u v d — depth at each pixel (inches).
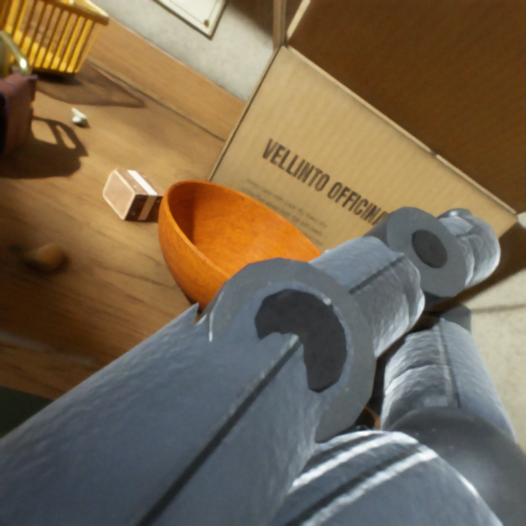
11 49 8.92
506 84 7.88
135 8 19.46
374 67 8.57
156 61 20.21
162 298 8.07
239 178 10.58
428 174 10.48
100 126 13.80
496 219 11.23
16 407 8.21
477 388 1.98
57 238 7.72
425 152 10.16
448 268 2.40
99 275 7.55
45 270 6.77
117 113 16.01
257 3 19.64
